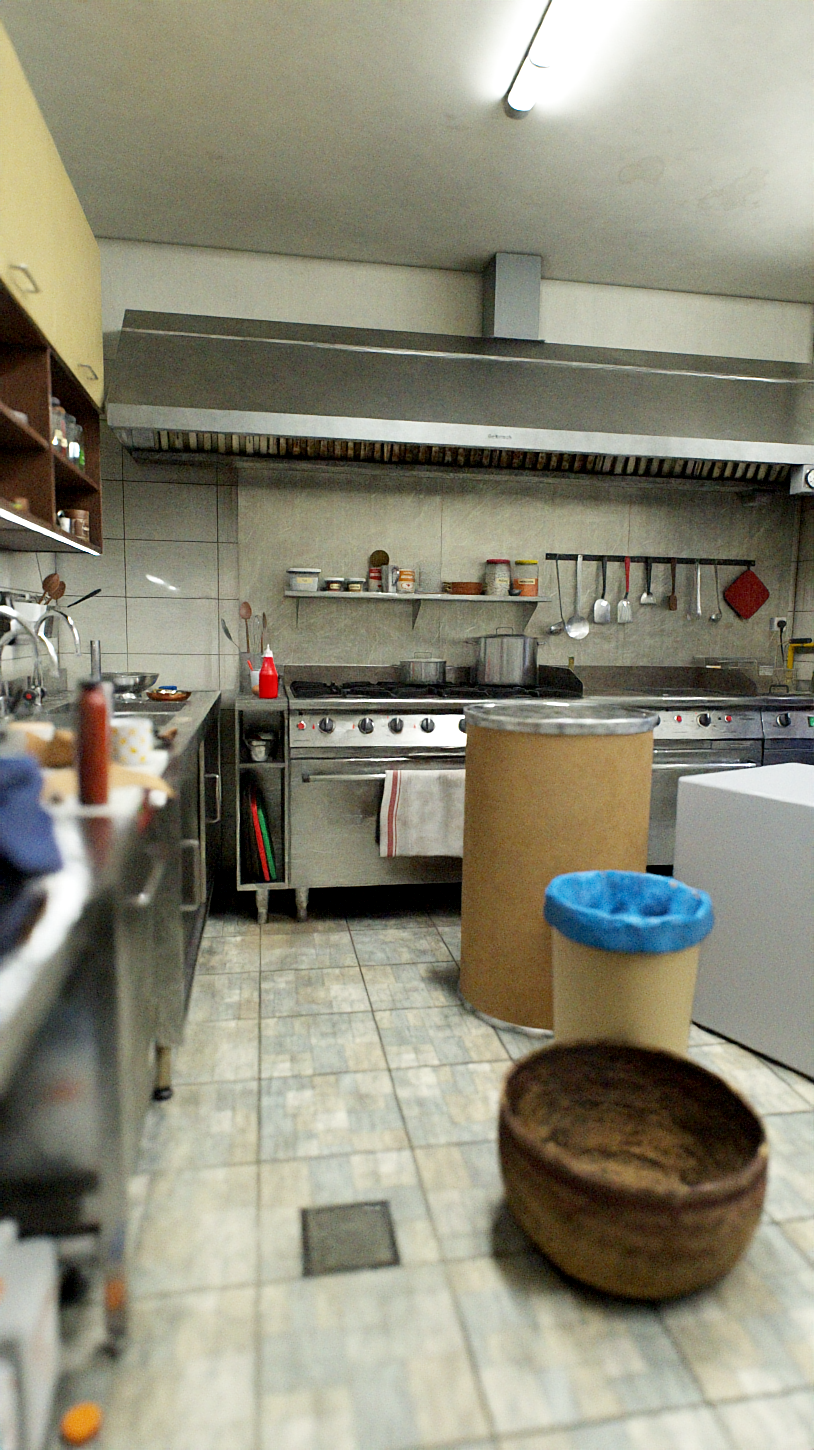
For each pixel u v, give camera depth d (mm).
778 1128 1924
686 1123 1749
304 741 3060
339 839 3122
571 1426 1196
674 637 4100
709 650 4141
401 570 3712
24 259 1963
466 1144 1845
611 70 2368
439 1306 1402
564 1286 1449
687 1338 1347
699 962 2385
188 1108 1965
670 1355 1314
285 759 3085
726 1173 1647
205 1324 1358
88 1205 1345
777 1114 1982
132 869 1558
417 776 3067
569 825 2256
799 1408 1228
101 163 2889
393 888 3653
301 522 3722
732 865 2276
